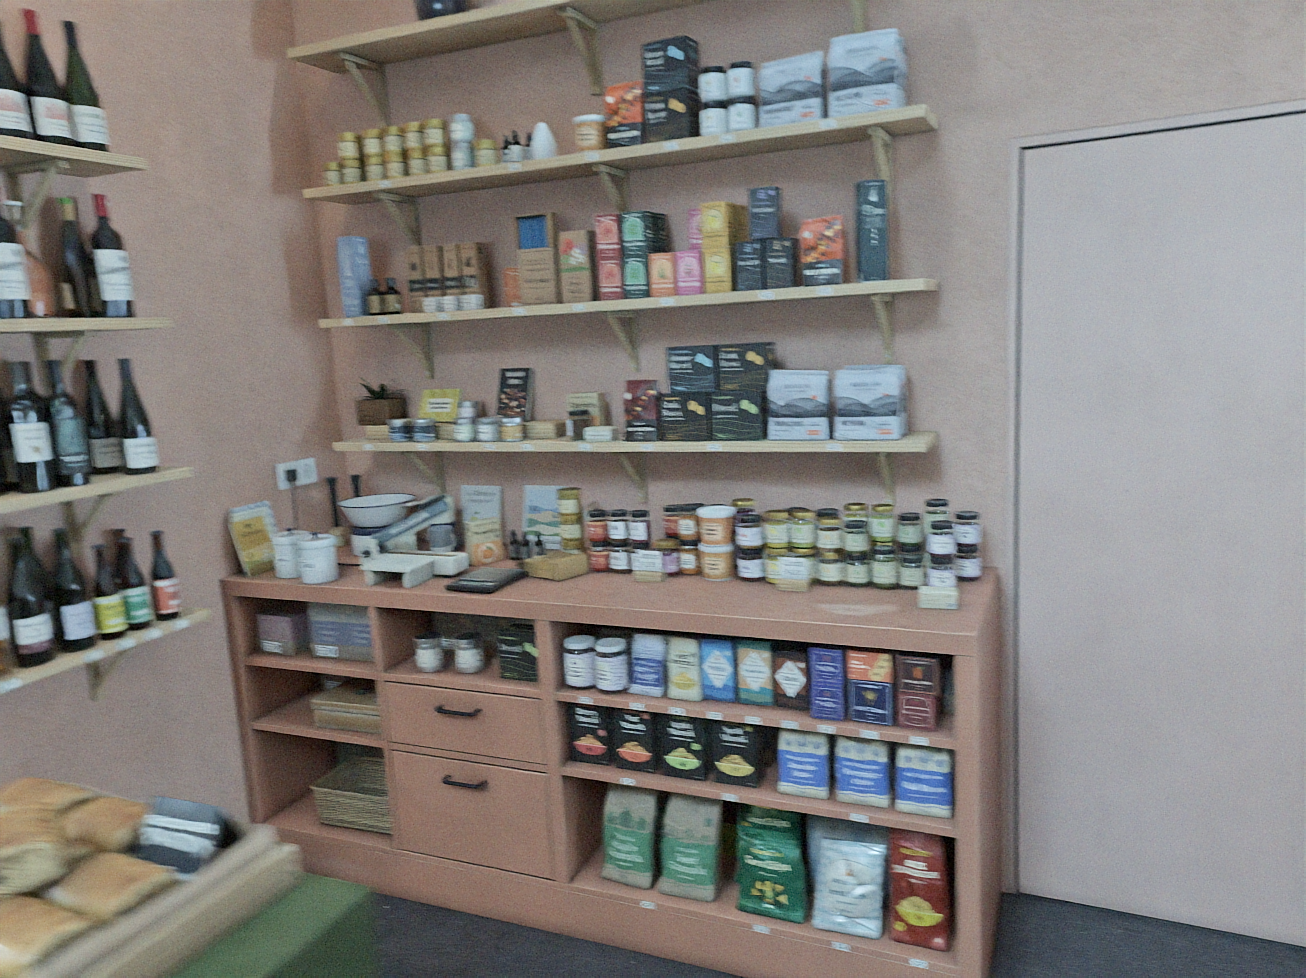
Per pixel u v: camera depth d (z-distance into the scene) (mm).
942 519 2501
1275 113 2234
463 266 3001
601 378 3022
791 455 2820
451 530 3047
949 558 2409
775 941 2437
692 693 2473
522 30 2847
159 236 2794
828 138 2526
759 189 2521
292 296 3252
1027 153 2441
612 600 2515
